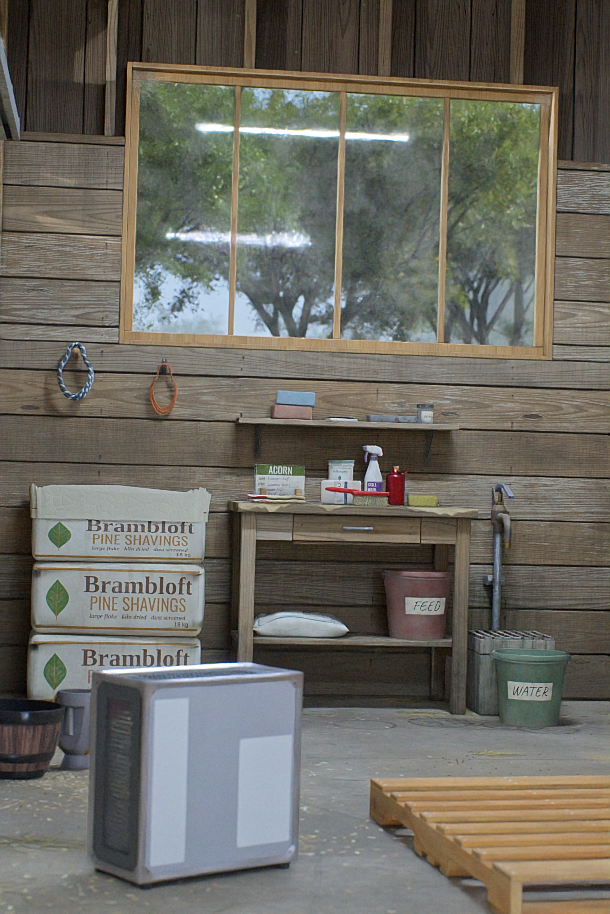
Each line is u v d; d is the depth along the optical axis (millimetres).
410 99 28750
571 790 4761
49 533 6918
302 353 7504
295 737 4196
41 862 4178
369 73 7674
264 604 7490
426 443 7559
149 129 20679
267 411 7480
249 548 6981
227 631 7446
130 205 7493
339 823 4757
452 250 31833
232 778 4080
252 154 21578
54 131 7493
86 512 6932
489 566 7597
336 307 7603
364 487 7401
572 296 7661
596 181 7684
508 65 7756
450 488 7579
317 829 4673
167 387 7426
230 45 7596
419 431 7565
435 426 7377
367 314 32949
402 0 7698
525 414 7627
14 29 7476
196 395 7442
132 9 7543
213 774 4045
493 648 7084
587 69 7803
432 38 7713
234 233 7549
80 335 7382
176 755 3980
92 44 7519
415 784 4788
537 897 3966
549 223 7683
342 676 7509
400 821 4554
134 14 7544
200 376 7467
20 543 7339
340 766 5716
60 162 7381
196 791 4014
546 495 7634
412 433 7561
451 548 7578
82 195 7390
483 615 7591
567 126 7787
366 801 5103
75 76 7507
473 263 34816
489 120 28418
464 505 7586
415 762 5841
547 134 7736
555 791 4738
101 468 7386
